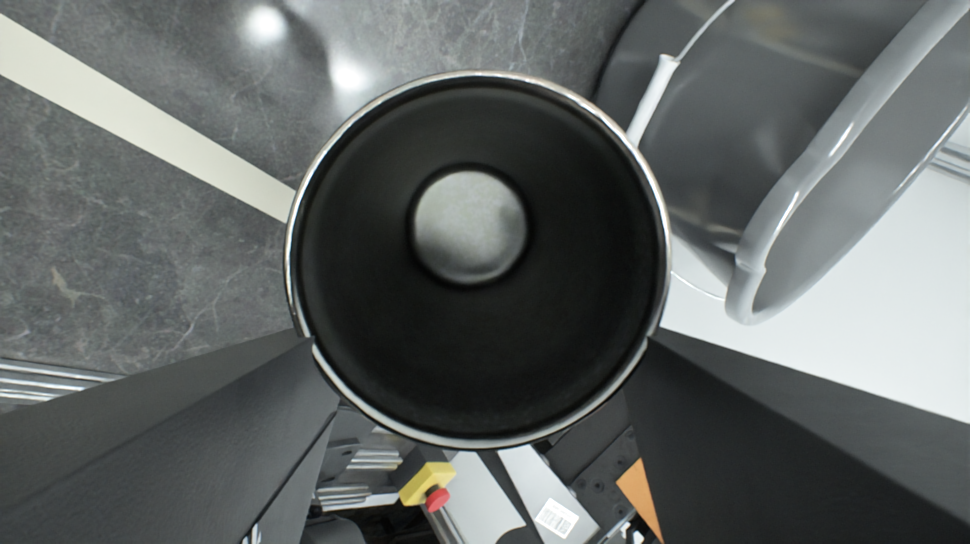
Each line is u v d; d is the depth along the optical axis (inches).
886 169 19.81
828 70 11.68
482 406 4.42
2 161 9.65
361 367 4.17
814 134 11.68
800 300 26.28
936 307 23.32
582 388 4.13
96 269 11.93
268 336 3.69
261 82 11.62
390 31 12.75
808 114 11.84
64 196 10.62
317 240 3.97
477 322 6.10
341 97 13.03
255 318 15.77
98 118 10.15
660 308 3.80
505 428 4.06
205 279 13.86
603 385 3.96
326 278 4.19
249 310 15.44
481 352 5.37
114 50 9.65
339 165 3.74
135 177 11.23
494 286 7.32
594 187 4.55
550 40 16.17
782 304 19.12
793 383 2.57
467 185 7.29
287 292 3.59
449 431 4.00
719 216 14.27
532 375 4.72
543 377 4.61
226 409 2.46
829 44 11.86
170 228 12.41
